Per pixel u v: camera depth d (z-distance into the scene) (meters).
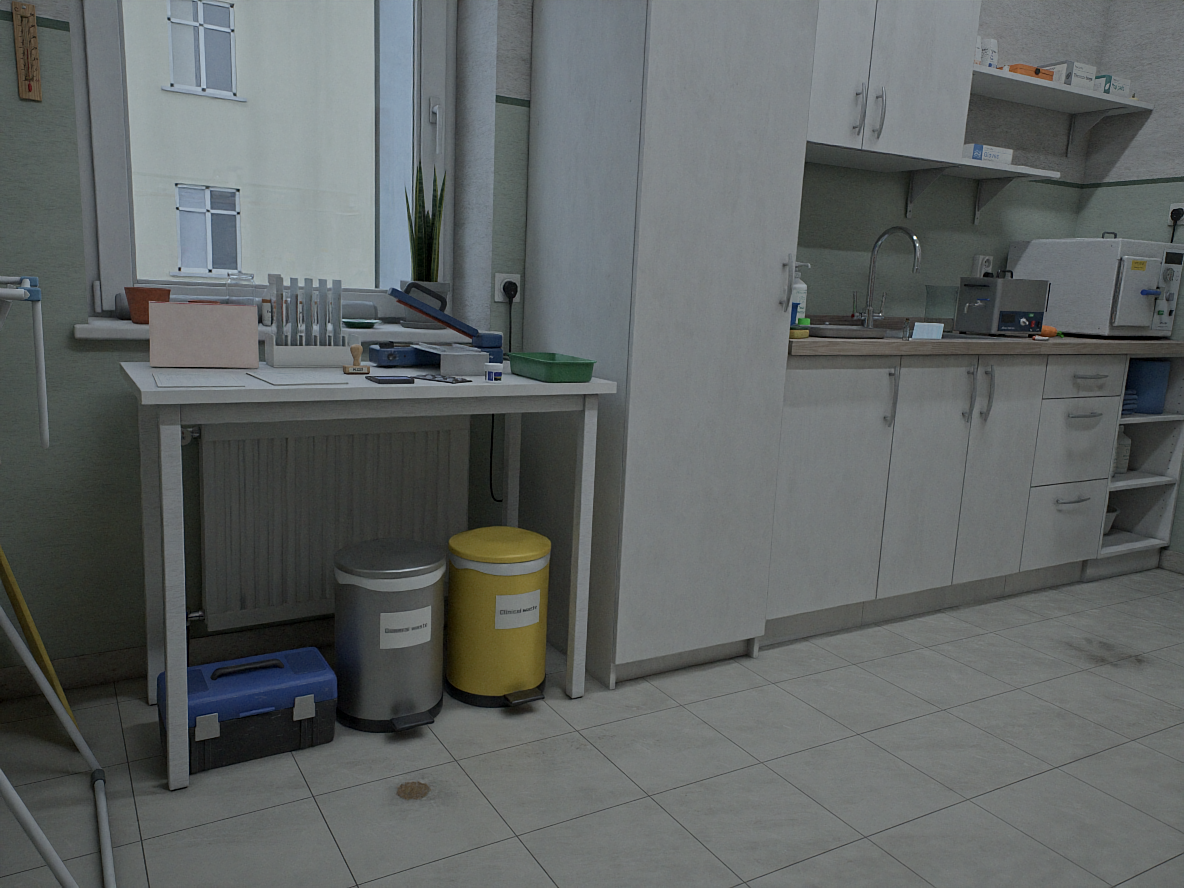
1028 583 3.320
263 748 1.956
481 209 2.646
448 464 2.538
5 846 1.649
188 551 2.323
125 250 2.369
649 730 2.154
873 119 2.816
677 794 1.893
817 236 3.214
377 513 2.457
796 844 1.747
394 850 1.671
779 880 1.641
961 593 3.132
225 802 1.798
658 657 2.459
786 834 1.777
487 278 2.634
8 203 2.015
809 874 1.662
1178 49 3.582
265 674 1.993
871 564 2.804
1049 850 1.779
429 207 2.752
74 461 2.161
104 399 2.170
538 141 2.544
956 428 2.897
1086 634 2.930
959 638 2.834
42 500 2.143
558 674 2.431
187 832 1.702
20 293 1.168
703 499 2.381
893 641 2.781
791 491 2.579
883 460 2.751
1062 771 2.075
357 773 1.916
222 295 2.502
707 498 2.387
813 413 2.571
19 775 1.868
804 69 2.303
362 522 2.442
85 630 2.236
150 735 2.037
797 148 2.335
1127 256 3.312
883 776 2.007
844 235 3.278
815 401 2.567
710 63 2.162
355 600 2.043
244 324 2.056
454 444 2.530
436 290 2.568
